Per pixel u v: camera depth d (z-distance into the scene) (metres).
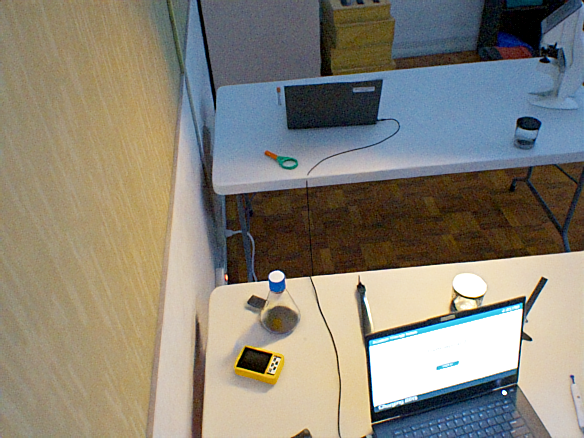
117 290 0.819
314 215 2.872
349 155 1.993
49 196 0.600
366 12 3.516
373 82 1.922
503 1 3.760
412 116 2.175
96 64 0.848
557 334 1.348
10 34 0.540
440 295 1.463
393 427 1.172
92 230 0.734
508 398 1.208
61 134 0.659
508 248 2.607
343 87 1.939
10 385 0.461
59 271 0.604
